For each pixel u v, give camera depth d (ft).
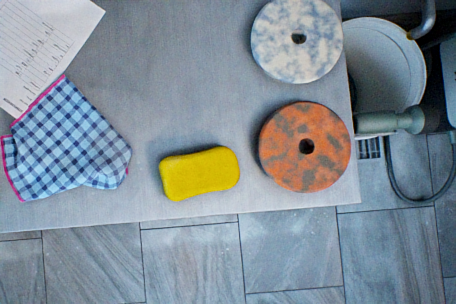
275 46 2.065
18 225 2.116
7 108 2.141
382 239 4.974
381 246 4.970
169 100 2.143
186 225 4.987
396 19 4.587
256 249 4.971
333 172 2.037
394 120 2.150
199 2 2.166
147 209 2.119
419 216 4.985
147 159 2.130
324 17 2.071
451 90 4.334
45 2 2.136
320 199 2.119
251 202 2.119
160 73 2.150
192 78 2.148
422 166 5.011
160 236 4.979
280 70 2.060
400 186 5.001
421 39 5.082
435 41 4.098
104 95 2.145
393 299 4.941
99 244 4.977
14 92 2.145
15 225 2.116
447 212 4.987
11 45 2.155
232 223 4.985
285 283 4.953
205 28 2.160
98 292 4.952
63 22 2.161
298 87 2.145
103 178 2.101
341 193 2.120
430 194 4.996
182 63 2.152
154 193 2.122
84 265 4.966
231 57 2.153
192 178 1.994
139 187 2.124
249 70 2.150
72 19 2.161
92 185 2.115
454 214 4.985
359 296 4.944
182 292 4.949
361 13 4.408
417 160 5.015
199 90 2.145
